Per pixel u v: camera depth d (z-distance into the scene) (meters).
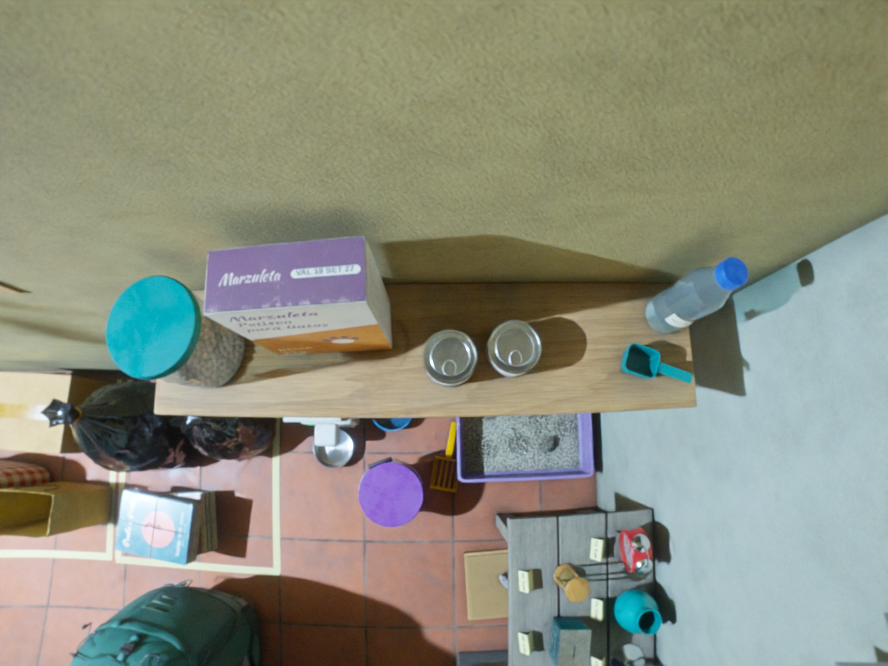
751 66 0.267
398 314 0.699
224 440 1.324
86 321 0.889
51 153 0.341
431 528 1.520
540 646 1.015
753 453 0.711
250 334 0.544
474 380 0.677
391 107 0.322
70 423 1.093
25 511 1.392
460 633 1.440
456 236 0.548
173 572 1.476
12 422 1.334
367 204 0.467
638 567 0.941
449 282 0.711
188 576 1.474
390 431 1.591
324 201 0.457
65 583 1.460
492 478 1.455
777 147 0.351
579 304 0.702
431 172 0.411
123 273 0.626
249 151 0.365
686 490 0.937
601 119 0.333
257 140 0.352
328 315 0.488
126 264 0.593
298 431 1.591
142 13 0.226
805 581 0.575
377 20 0.244
